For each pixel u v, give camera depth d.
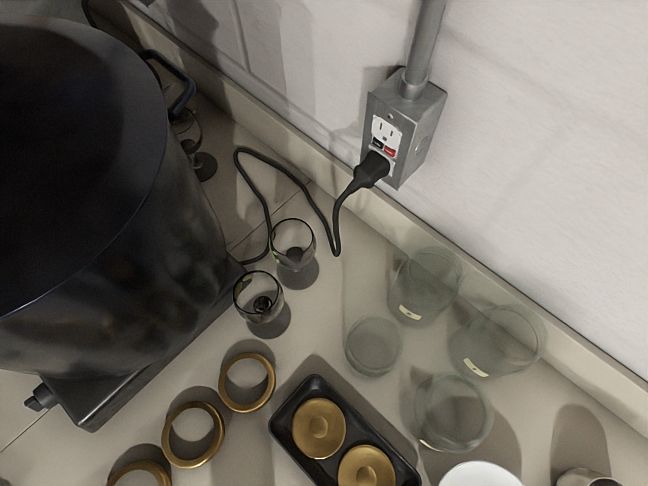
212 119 0.726
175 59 0.724
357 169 0.397
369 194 0.556
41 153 0.283
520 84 0.304
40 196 0.270
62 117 0.298
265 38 0.500
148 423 0.510
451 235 0.506
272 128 0.633
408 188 0.502
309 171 0.645
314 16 0.411
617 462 0.486
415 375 0.529
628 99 0.261
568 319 0.459
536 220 0.387
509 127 0.336
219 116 0.729
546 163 0.335
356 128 0.492
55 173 0.277
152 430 0.507
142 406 0.519
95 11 0.855
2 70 0.317
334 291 0.581
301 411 0.505
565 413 0.508
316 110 0.529
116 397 0.471
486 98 0.332
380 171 0.398
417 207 0.517
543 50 0.276
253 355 0.527
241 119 0.698
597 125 0.286
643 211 0.306
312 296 0.578
